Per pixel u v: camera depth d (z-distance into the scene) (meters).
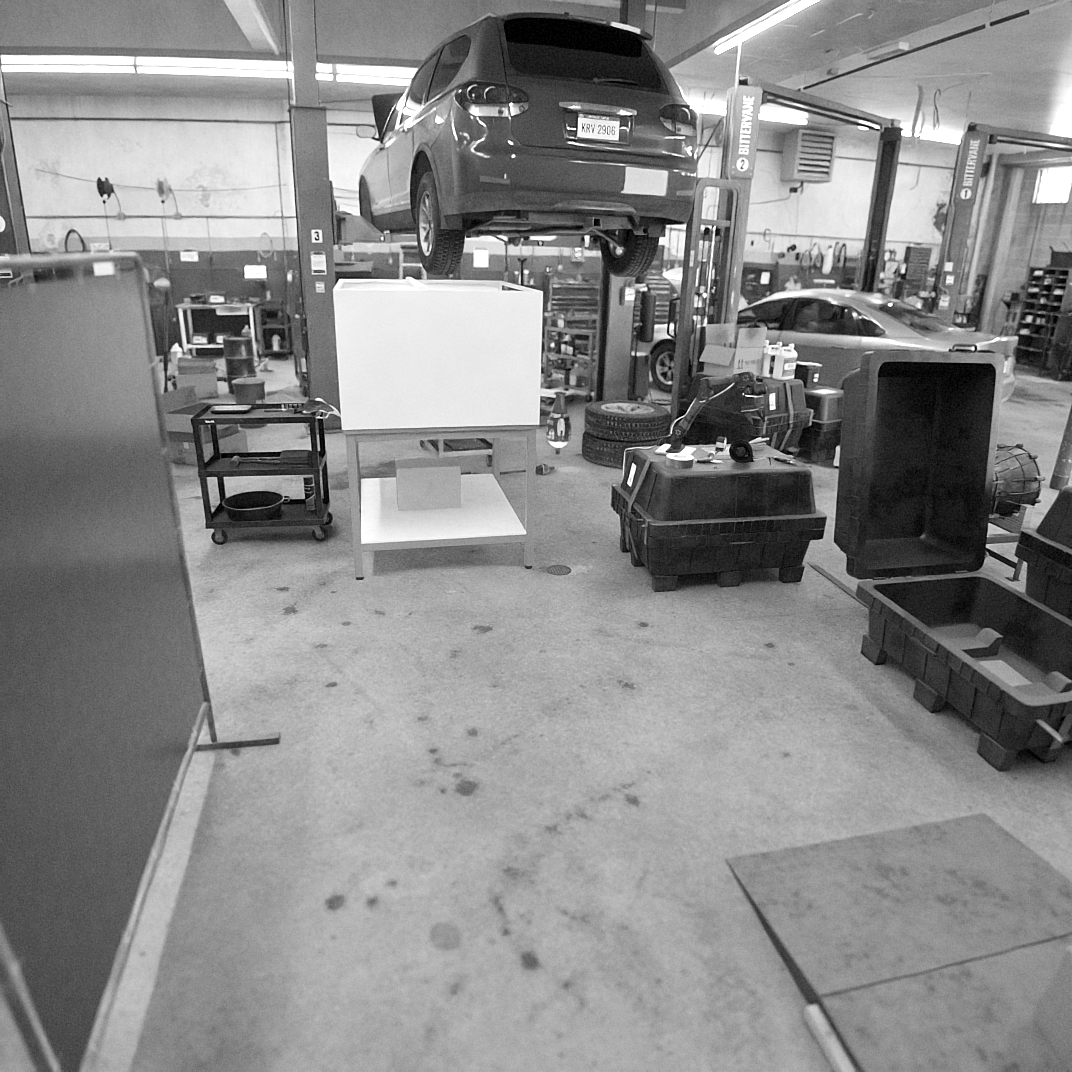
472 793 2.581
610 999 1.861
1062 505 3.399
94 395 1.751
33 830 1.320
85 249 11.390
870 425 3.348
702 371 6.918
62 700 1.488
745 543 4.061
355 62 8.959
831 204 13.642
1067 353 13.104
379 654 3.441
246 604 3.870
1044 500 5.983
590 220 5.083
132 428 2.021
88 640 1.643
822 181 12.641
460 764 2.725
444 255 5.557
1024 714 2.553
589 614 3.878
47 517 1.469
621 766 2.739
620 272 6.323
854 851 2.340
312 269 6.875
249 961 1.925
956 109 10.076
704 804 2.556
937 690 3.042
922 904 2.099
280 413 4.583
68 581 1.555
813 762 2.780
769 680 3.318
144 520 2.090
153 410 2.222
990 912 2.056
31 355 1.423
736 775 2.703
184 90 10.417
